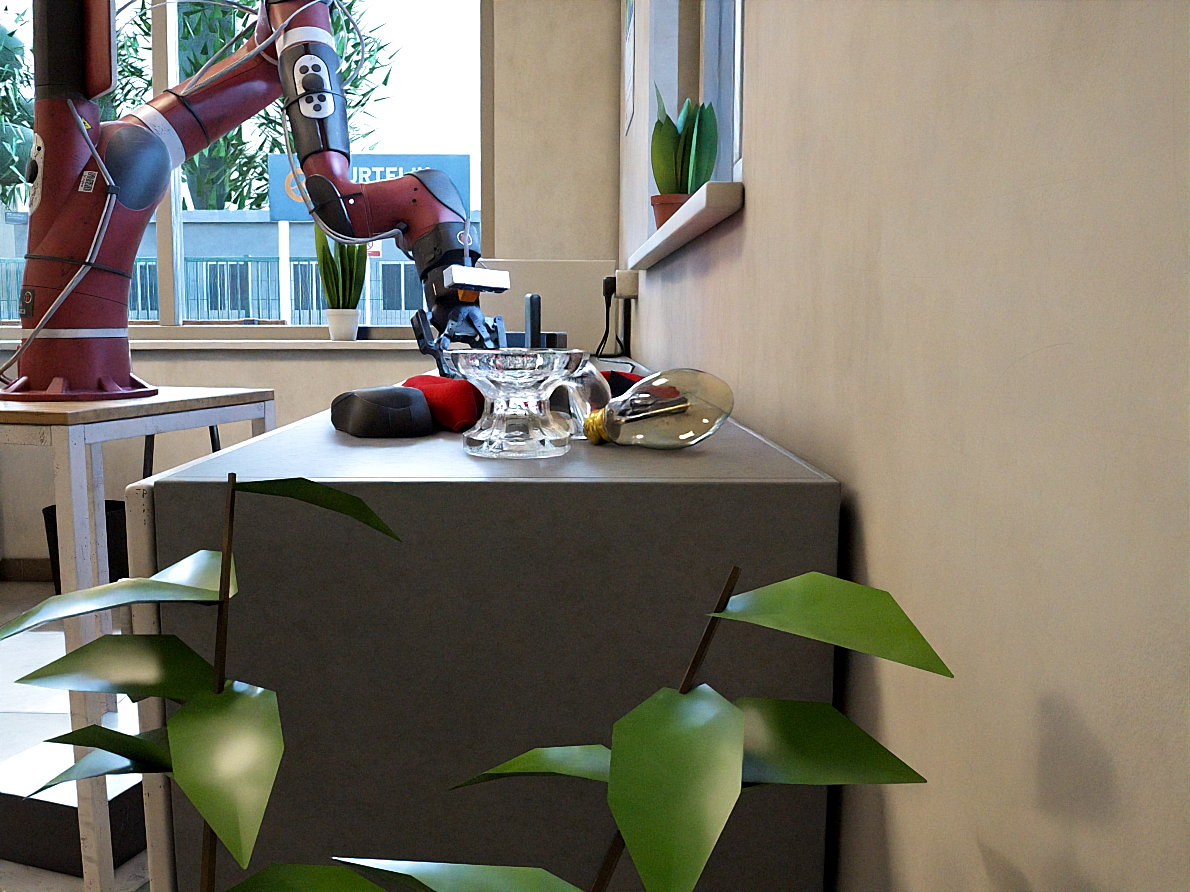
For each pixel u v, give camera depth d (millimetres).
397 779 626
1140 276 306
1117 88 318
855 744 358
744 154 1003
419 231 1494
